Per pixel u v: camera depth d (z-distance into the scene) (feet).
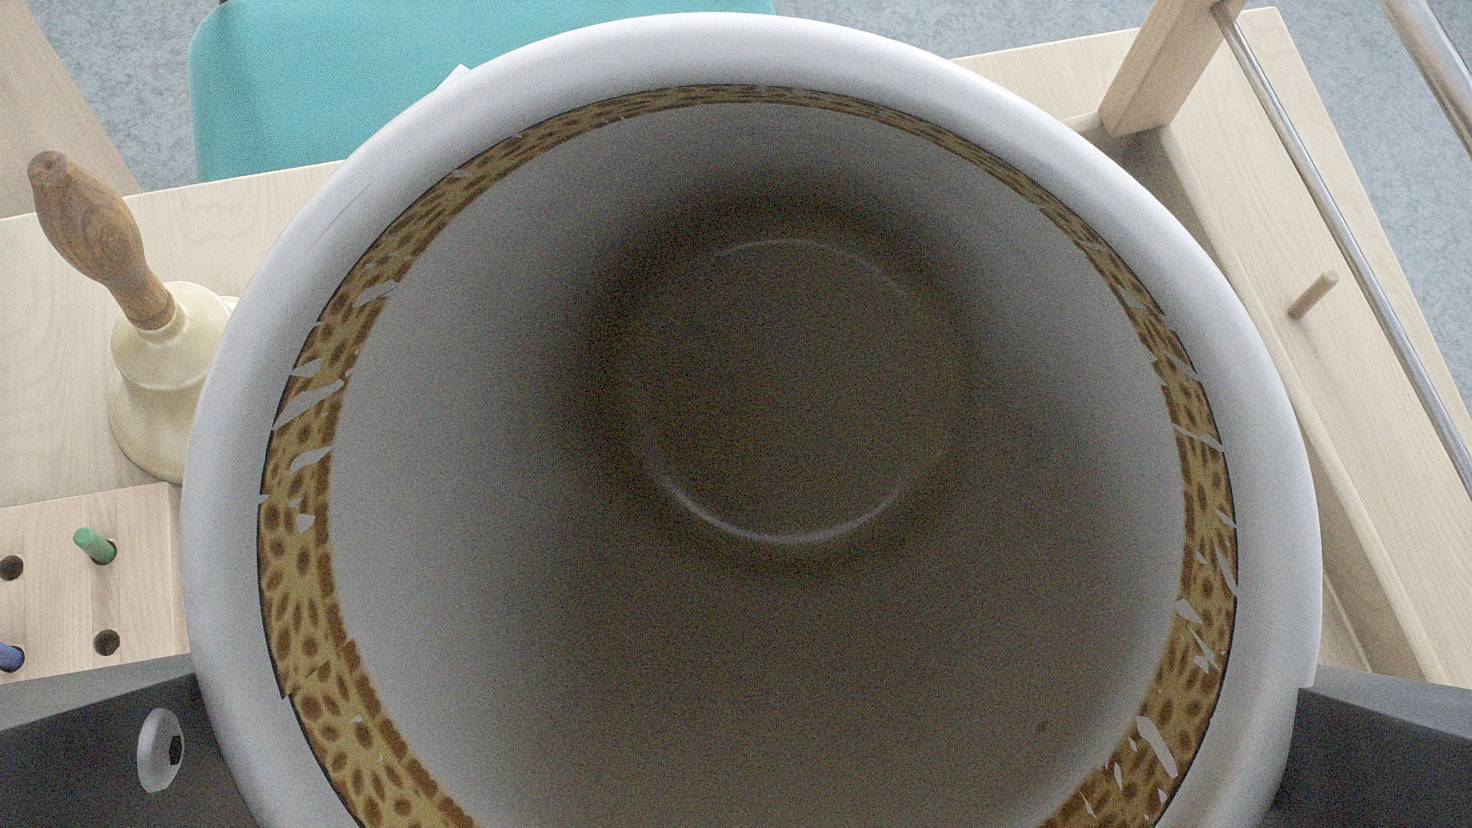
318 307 0.316
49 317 1.754
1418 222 4.843
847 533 0.608
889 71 0.279
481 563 0.478
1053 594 0.460
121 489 1.599
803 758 0.484
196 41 3.079
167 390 1.548
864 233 0.570
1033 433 0.512
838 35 0.281
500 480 0.508
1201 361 0.294
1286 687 0.302
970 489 0.564
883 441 0.599
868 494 0.606
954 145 0.317
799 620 0.572
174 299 1.559
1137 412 0.380
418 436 0.432
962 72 0.282
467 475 0.480
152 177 4.610
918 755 0.459
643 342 0.598
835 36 0.281
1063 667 0.425
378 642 0.398
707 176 0.504
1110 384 0.403
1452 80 1.218
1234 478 0.304
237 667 0.329
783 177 0.520
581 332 0.558
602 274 0.544
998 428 0.548
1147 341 0.335
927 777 0.444
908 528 0.592
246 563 0.331
